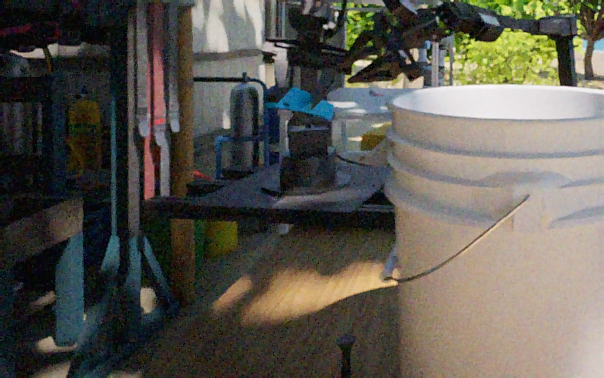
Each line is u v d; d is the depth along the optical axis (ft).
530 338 1.585
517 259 1.563
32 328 7.025
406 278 1.640
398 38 3.028
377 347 2.410
